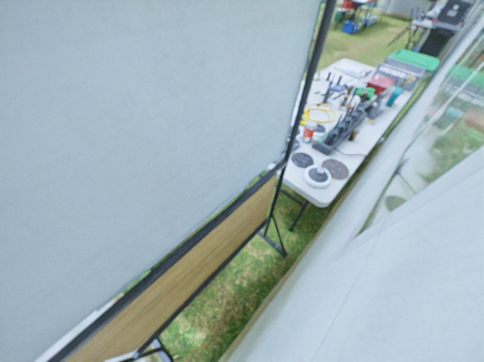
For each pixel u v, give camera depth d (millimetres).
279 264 1363
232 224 758
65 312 335
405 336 116
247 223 921
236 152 464
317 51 437
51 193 210
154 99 239
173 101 260
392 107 1363
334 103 1360
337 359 163
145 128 252
